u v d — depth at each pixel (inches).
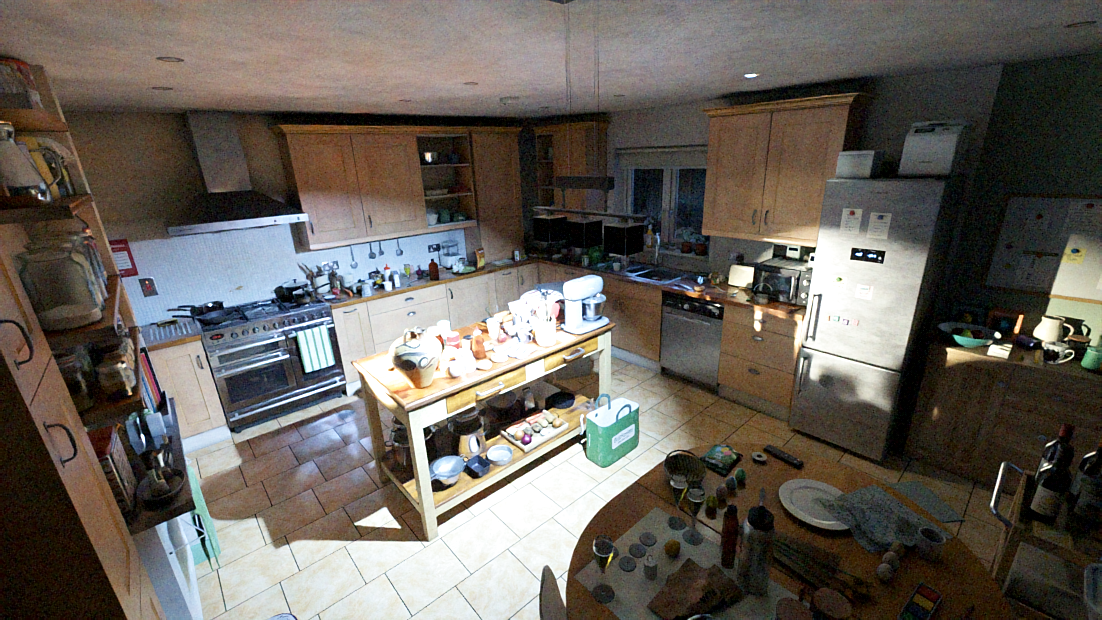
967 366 107.63
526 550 98.16
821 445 128.67
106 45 59.86
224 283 151.03
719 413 146.13
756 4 53.26
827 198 112.98
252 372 156.66
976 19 63.81
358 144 157.21
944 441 114.65
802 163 127.36
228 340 135.71
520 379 109.28
